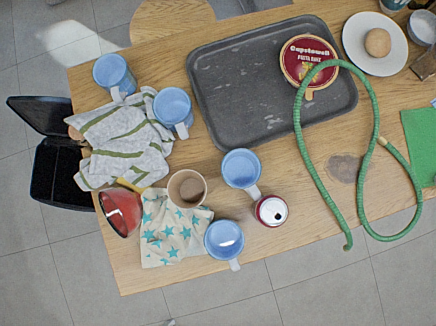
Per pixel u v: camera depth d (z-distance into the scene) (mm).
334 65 635
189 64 685
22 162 1642
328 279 1577
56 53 1706
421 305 1556
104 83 669
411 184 677
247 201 675
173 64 705
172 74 703
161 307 1565
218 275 1582
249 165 676
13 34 1723
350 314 1557
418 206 662
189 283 1578
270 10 719
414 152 681
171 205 644
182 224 650
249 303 1567
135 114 641
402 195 675
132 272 660
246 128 687
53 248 1594
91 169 598
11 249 1592
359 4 722
